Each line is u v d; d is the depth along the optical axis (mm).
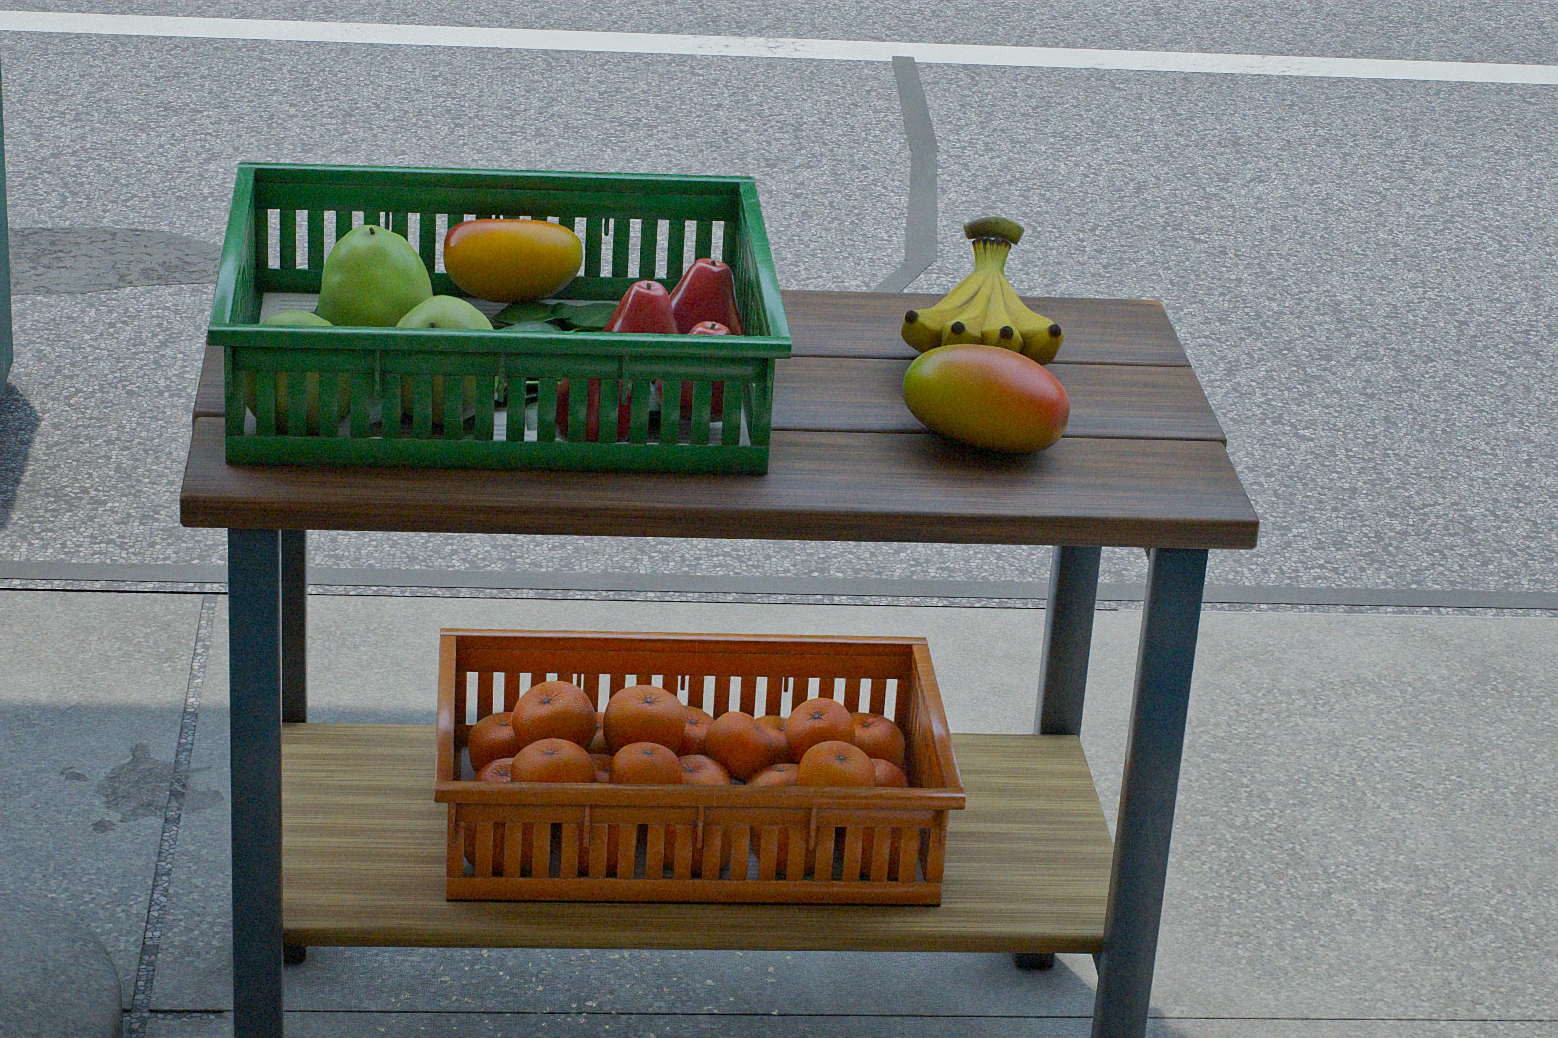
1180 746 2415
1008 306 2553
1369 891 3069
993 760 2761
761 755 2628
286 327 2258
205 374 2441
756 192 2557
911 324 2481
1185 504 2339
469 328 2296
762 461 2335
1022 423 2353
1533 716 3399
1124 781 2453
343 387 2312
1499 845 3159
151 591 3477
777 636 2712
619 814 2491
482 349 2269
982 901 2561
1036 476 2367
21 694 3250
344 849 2573
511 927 2487
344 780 2668
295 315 2299
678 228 2590
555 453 2319
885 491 2328
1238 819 3174
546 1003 2823
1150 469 2390
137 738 3186
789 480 2335
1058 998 2877
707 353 2284
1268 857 3113
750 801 2483
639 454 2324
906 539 2309
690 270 2480
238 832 2387
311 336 2254
